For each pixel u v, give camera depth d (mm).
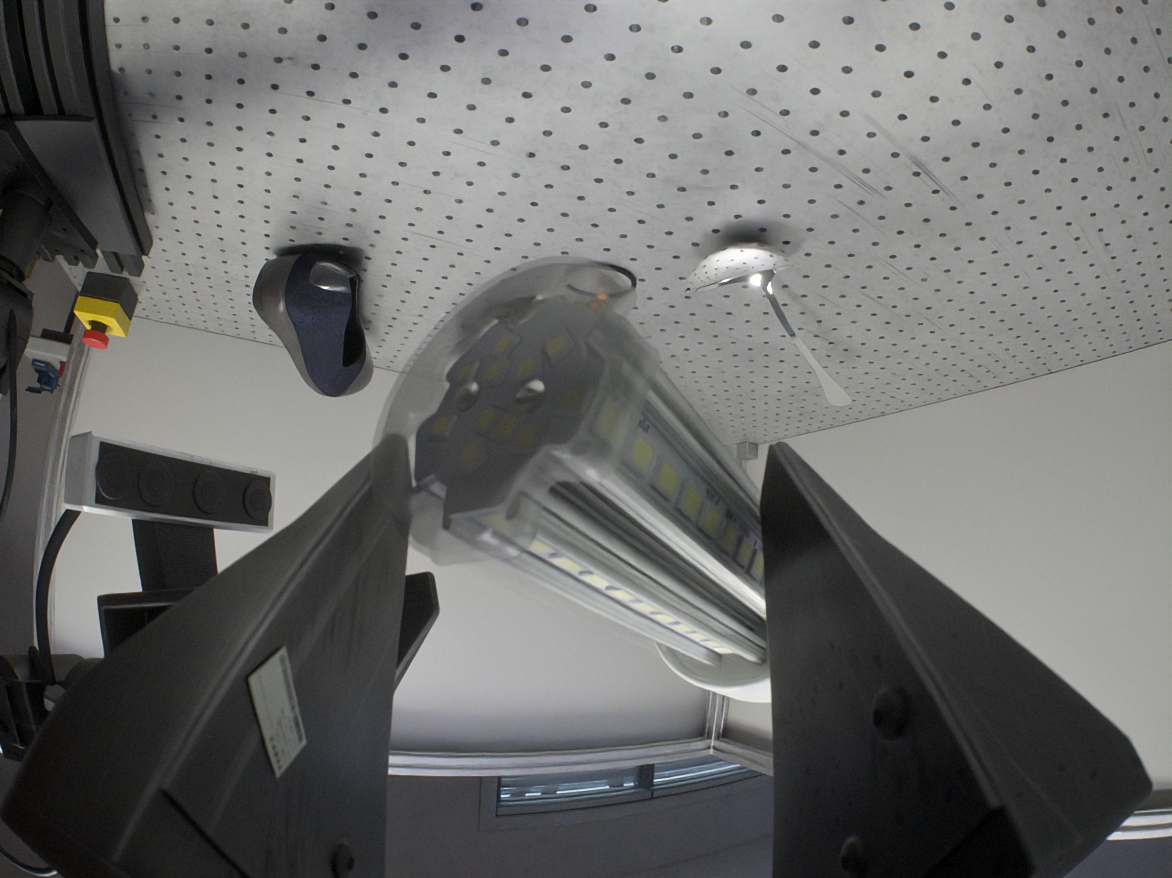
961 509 642
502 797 2187
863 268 428
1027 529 546
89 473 127
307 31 228
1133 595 388
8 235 217
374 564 79
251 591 54
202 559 168
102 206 293
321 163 350
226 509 183
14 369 234
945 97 232
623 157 341
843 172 320
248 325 652
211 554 173
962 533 633
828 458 874
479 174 368
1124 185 226
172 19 189
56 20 115
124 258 386
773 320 546
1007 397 601
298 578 58
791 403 790
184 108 268
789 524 82
